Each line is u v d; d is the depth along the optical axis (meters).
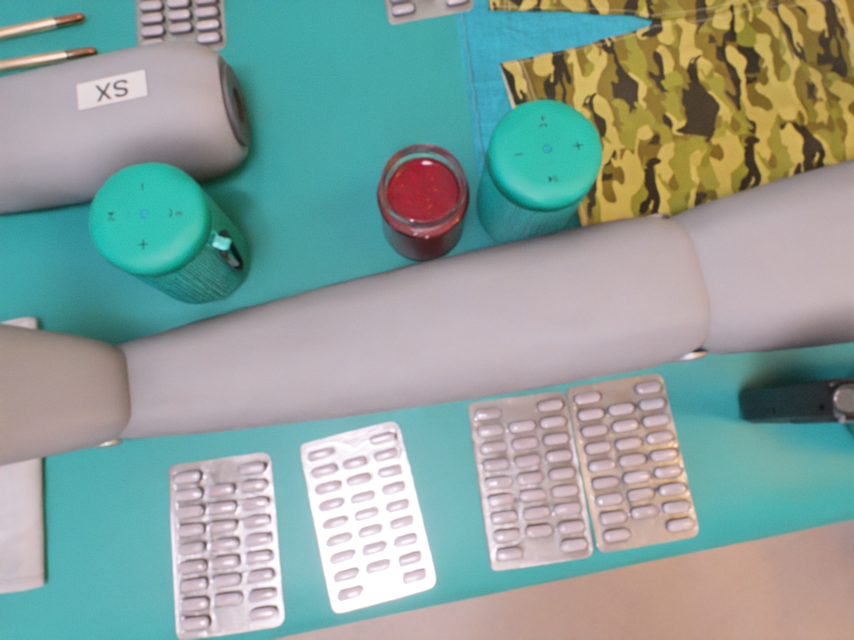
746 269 0.396
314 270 0.502
